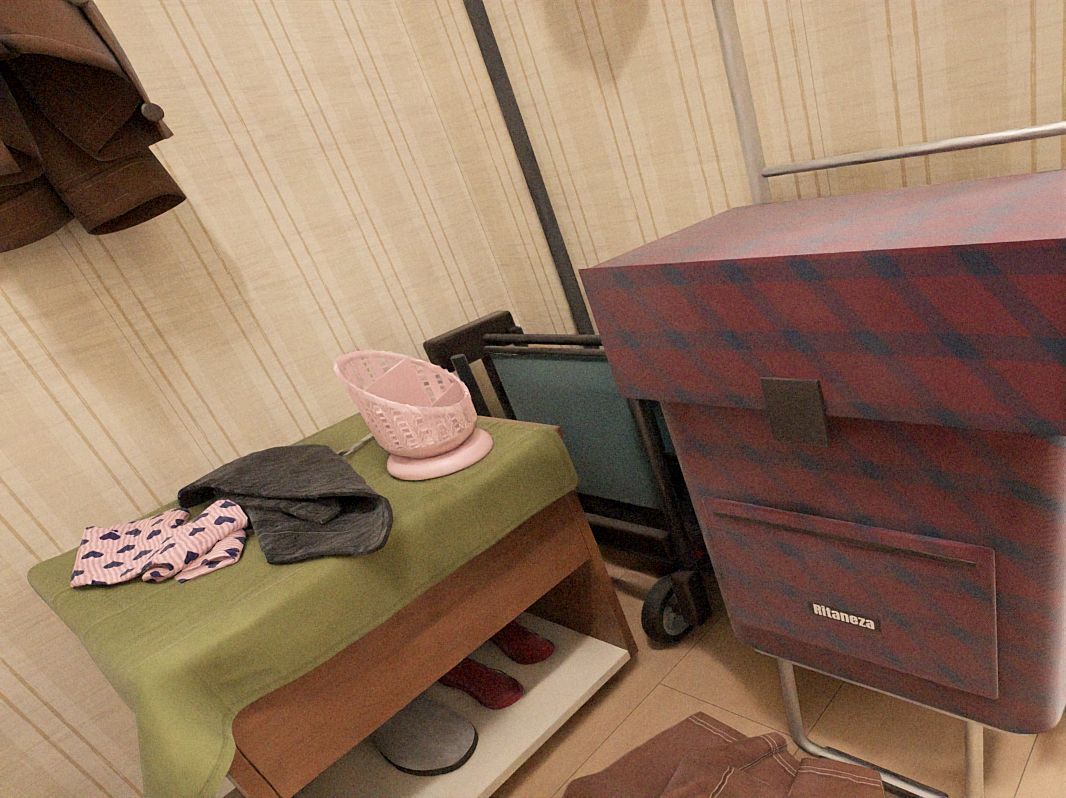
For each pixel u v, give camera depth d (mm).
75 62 607
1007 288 355
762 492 575
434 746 772
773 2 663
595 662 893
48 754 758
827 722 798
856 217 471
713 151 787
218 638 512
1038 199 409
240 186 830
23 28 531
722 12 582
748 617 667
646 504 958
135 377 776
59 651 755
